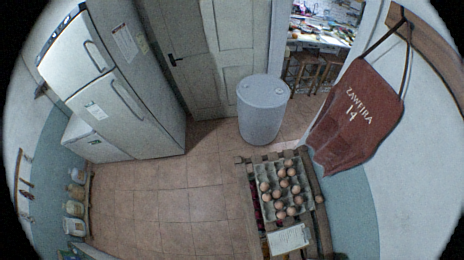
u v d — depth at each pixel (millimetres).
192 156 1701
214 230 1263
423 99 114
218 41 1016
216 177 1560
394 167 223
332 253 452
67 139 925
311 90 2009
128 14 548
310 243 503
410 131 168
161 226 1267
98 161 1546
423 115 123
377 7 118
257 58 1193
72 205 928
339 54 1810
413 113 152
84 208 1154
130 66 718
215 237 1223
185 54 1077
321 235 518
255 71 1329
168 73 1349
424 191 108
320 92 2168
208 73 1308
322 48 1748
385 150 258
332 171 446
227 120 1943
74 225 781
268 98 1139
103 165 1658
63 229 596
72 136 938
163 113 1237
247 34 980
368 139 281
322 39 1403
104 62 481
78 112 674
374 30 180
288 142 1732
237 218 1325
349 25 2231
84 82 510
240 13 806
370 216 290
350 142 357
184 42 970
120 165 1659
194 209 1381
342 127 374
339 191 486
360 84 270
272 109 1136
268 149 1700
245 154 1684
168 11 690
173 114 1487
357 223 347
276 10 805
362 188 350
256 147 1722
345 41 1458
